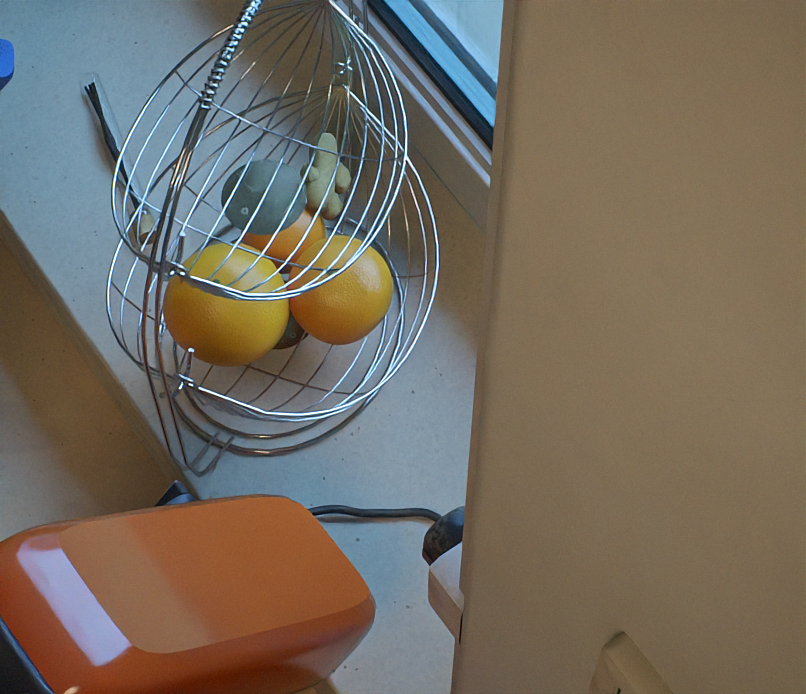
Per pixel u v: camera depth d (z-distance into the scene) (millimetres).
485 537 954
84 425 1707
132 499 1678
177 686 1198
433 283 1527
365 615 1381
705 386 610
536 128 614
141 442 1693
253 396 1589
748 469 616
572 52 559
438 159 1591
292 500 1420
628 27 519
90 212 1660
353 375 1598
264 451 1563
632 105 544
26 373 1728
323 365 1601
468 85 1546
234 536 1333
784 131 477
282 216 1416
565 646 937
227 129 1695
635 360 650
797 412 561
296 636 1303
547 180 630
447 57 1557
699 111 511
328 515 1546
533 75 592
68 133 1693
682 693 812
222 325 1493
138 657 1167
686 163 535
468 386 1594
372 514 1539
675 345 613
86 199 1665
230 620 1256
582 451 751
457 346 1609
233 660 1242
